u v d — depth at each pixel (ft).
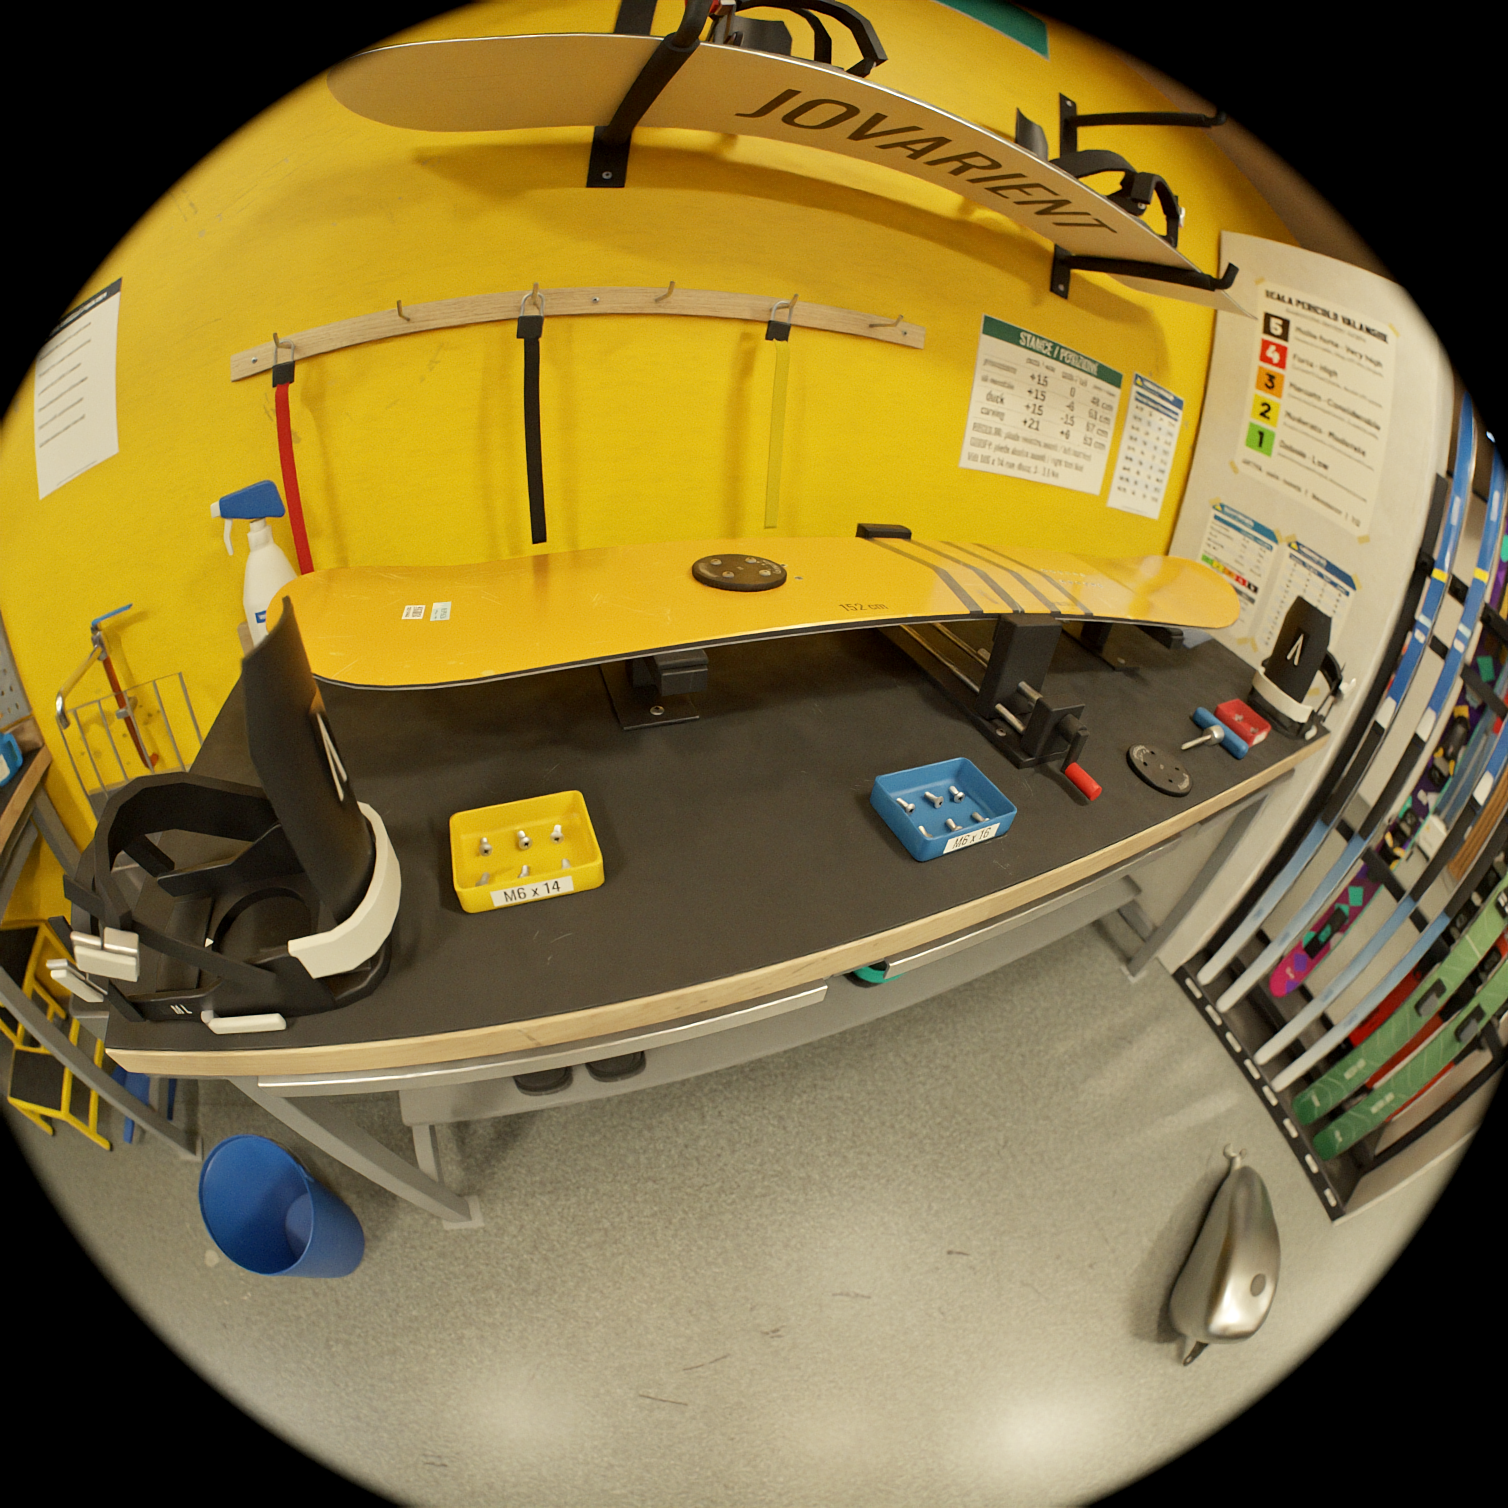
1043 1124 3.513
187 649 2.028
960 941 1.768
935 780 1.858
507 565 2.100
